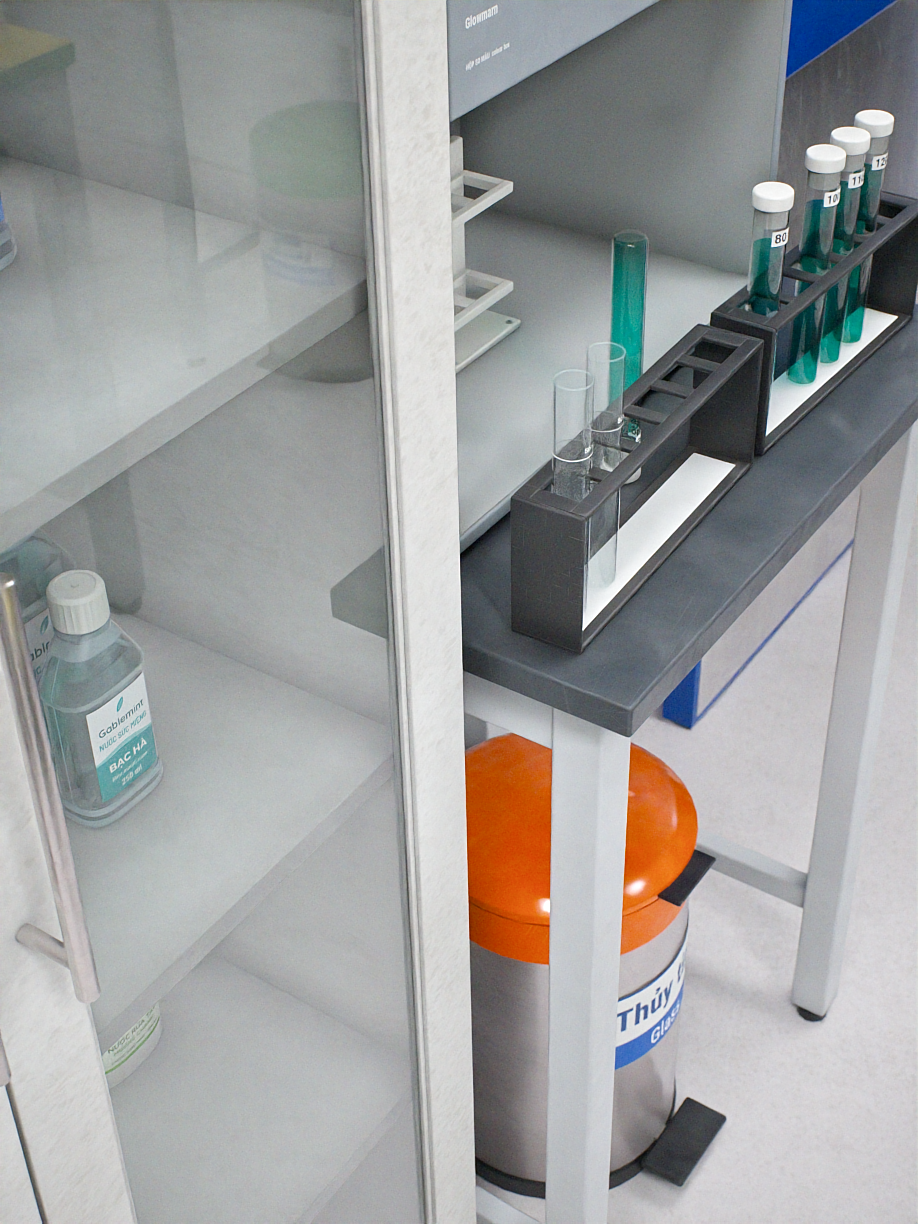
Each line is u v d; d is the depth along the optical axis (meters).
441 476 1.033
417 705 1.101
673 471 1.309
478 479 1.272
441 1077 1.327
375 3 0.840
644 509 1.269
